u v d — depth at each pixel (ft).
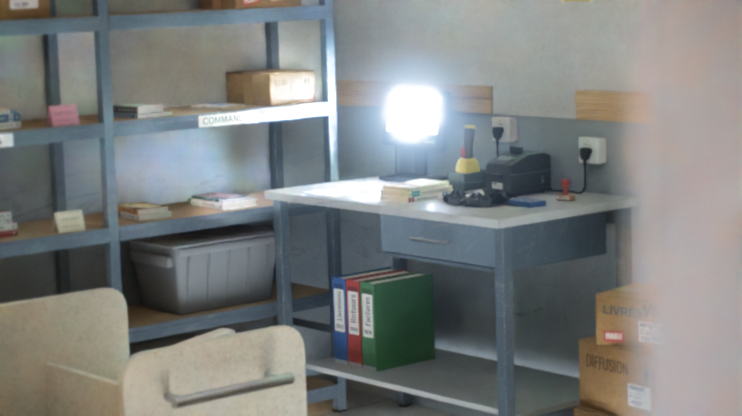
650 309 0.596
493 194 19.179
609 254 20.024
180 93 22.157
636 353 18.276
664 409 0.596
